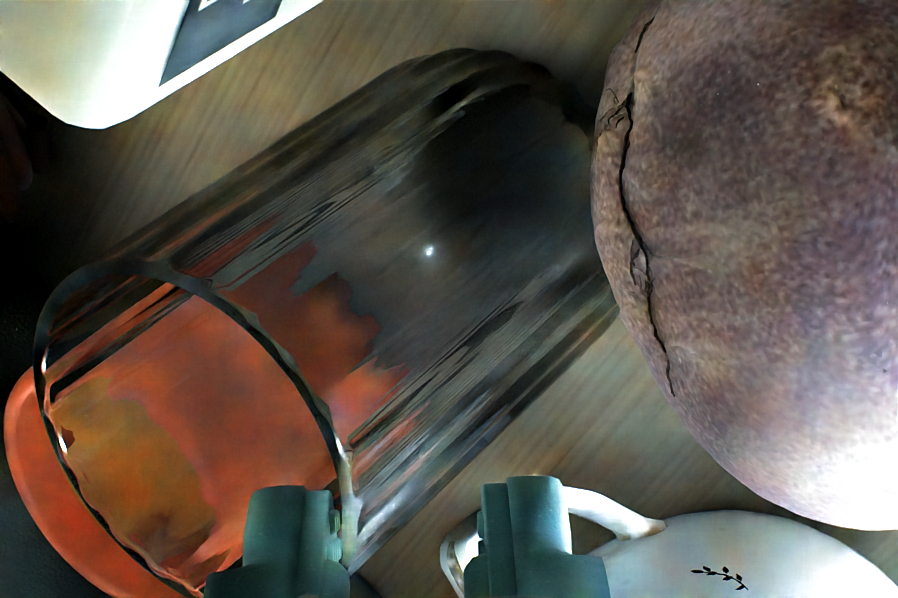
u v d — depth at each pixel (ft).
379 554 1.588
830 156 0.920
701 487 1.377
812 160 0.922
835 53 0.925
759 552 1.251
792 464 0.979
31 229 1.639
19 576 1.486
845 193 0.920
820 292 0.932
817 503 0.999
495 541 0.857
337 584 0.834
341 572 0.845
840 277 0.927
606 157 1.023
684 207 0.965
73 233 1.613
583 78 1.277
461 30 1.312
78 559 1.453
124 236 1.582
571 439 1.422
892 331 0.927
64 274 1.642
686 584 1.217
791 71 0.931
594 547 1.458
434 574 1.564
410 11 1.328
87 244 1.610
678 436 1.368
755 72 0.940
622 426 1.391
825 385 0.945
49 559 1.505
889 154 0.914
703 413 1.005
